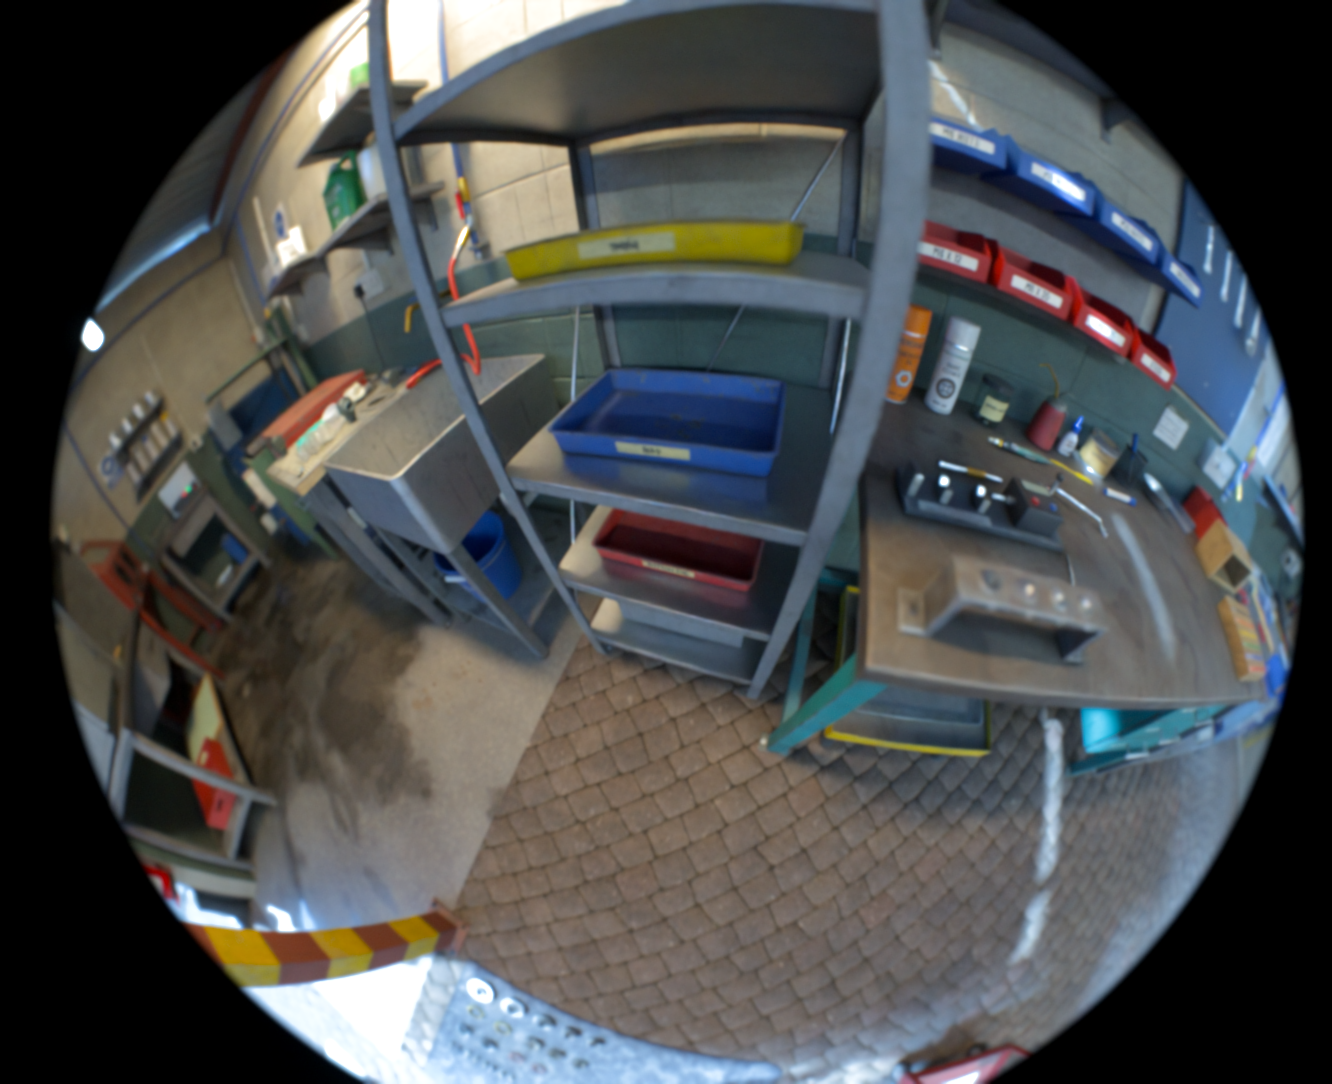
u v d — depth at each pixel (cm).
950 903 50.9
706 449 53.7
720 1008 41.1
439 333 38.6
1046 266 28.3
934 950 40.3
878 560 36.2
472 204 58.1
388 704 108.3
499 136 29.3
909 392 63.6
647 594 82.1
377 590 147.6
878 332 24.7
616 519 95.8
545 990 43.7
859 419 31.8
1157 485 37.4
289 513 125.2
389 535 92.1
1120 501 39.2
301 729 93.4
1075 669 22.9
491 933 56.3
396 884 60.5
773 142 38.0
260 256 65.4
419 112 13.1
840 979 42.6
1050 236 26.0
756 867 74.0
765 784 91.1
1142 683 17.6
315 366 129.2
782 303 26.5
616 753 100.6
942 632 29.6
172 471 78.7
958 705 80.0
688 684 115.3
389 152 16.5
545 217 60.4
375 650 124.7
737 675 100.7
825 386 75.5
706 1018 38.5
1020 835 57.4
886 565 35.7
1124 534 33.6
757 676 92.4
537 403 90.1
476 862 73.0
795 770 92.9
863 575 37.9
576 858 77.5
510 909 63.4
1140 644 20.9
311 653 121.0
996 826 63.6
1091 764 54.5
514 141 32.3
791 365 75.0
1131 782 43.7
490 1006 34.4
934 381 55.7
